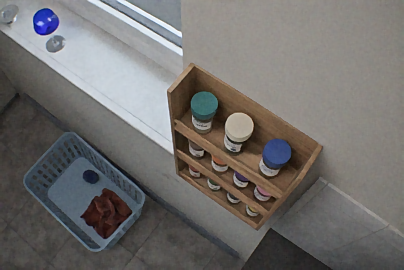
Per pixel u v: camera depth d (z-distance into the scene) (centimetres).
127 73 126.8
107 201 210.4
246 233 151.4
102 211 208.1
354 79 48.5
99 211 213.9
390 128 50.9
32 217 212.7
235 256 200.0
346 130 58.3
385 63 42.6
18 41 132.1
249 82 65.6
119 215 213.0
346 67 47.8
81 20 135.3
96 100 123.4
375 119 51.7
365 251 88.5
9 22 134.3
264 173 75.7
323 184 75.7
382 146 55.2
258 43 55.8
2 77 211.8
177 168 106.9
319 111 59.2
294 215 99.8
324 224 91.7
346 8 40.3
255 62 60.0
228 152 79.9
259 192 88.2
